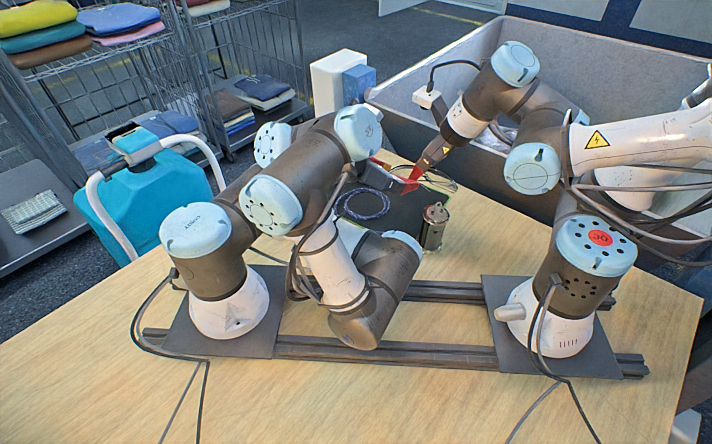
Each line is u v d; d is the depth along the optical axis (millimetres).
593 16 3892
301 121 2752
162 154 1448
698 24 3418
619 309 675
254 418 555
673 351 619
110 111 2710
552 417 551
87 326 664
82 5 2264
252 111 2596
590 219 497
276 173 359
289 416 556
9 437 541
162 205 1367
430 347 596
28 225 1799
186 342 601
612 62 1332
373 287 455
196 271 506
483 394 575
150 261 765
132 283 728
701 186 368
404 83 1149
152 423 552
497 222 831
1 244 1759
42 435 542
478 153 913
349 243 544
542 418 550
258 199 348
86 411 565
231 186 571
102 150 2046
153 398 577
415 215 846
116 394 581
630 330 646
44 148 1578
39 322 671
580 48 1372
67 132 2715
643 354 616
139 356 624
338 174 417
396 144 1225
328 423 549
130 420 555
